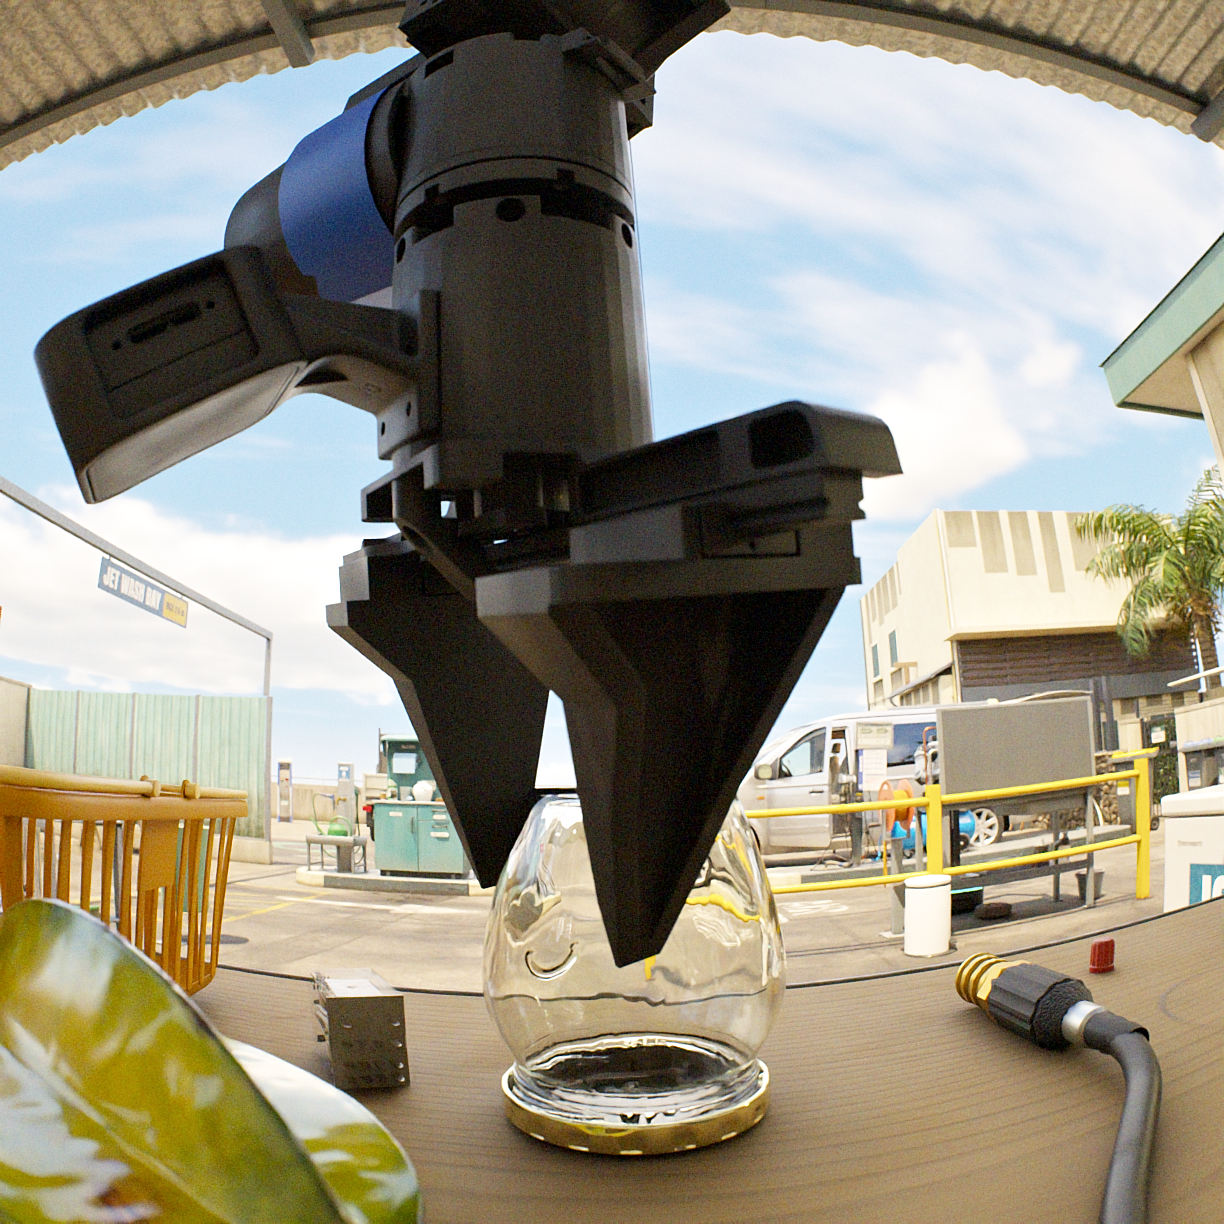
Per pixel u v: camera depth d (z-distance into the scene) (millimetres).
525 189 146
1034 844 7325
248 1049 99
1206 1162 81
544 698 209
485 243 140
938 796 4172
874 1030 218
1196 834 1586
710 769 145
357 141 153
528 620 109
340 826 7523
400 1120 154
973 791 4316
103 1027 65
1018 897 5035
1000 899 5088
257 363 114
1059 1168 101
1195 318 2027
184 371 109
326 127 164
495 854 193
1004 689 16626
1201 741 6879
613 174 153
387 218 161
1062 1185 94
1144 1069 115
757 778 8468
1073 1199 88
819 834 7806
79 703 9279
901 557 20791
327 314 141
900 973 290
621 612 132
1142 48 1019
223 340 112
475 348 141
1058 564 17431
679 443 121
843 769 9194
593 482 145
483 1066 200
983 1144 121
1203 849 1545
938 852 4093
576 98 146
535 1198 118
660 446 123
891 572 22630
